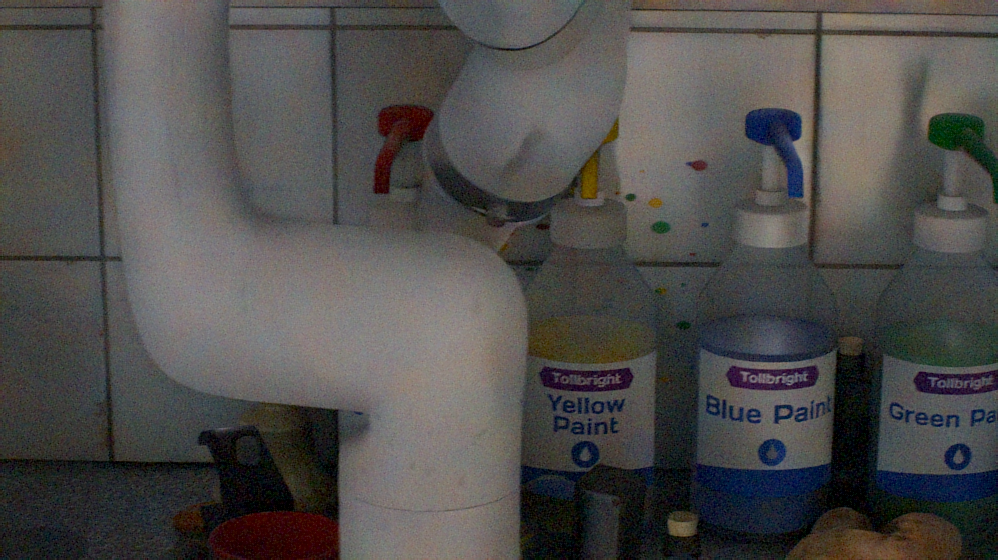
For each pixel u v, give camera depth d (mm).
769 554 1404
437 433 991
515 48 1105
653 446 1428
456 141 1180
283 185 1492
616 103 1151
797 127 1382
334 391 1005
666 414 1526
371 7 1462
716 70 1463
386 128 1387
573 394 1391
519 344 1004
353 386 998
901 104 1465
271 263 1004
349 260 998
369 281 990
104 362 1528
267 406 1470
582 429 1396
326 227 1021
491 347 990
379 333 985
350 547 1027
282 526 1277
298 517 1274
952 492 1400
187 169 997
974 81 1460
